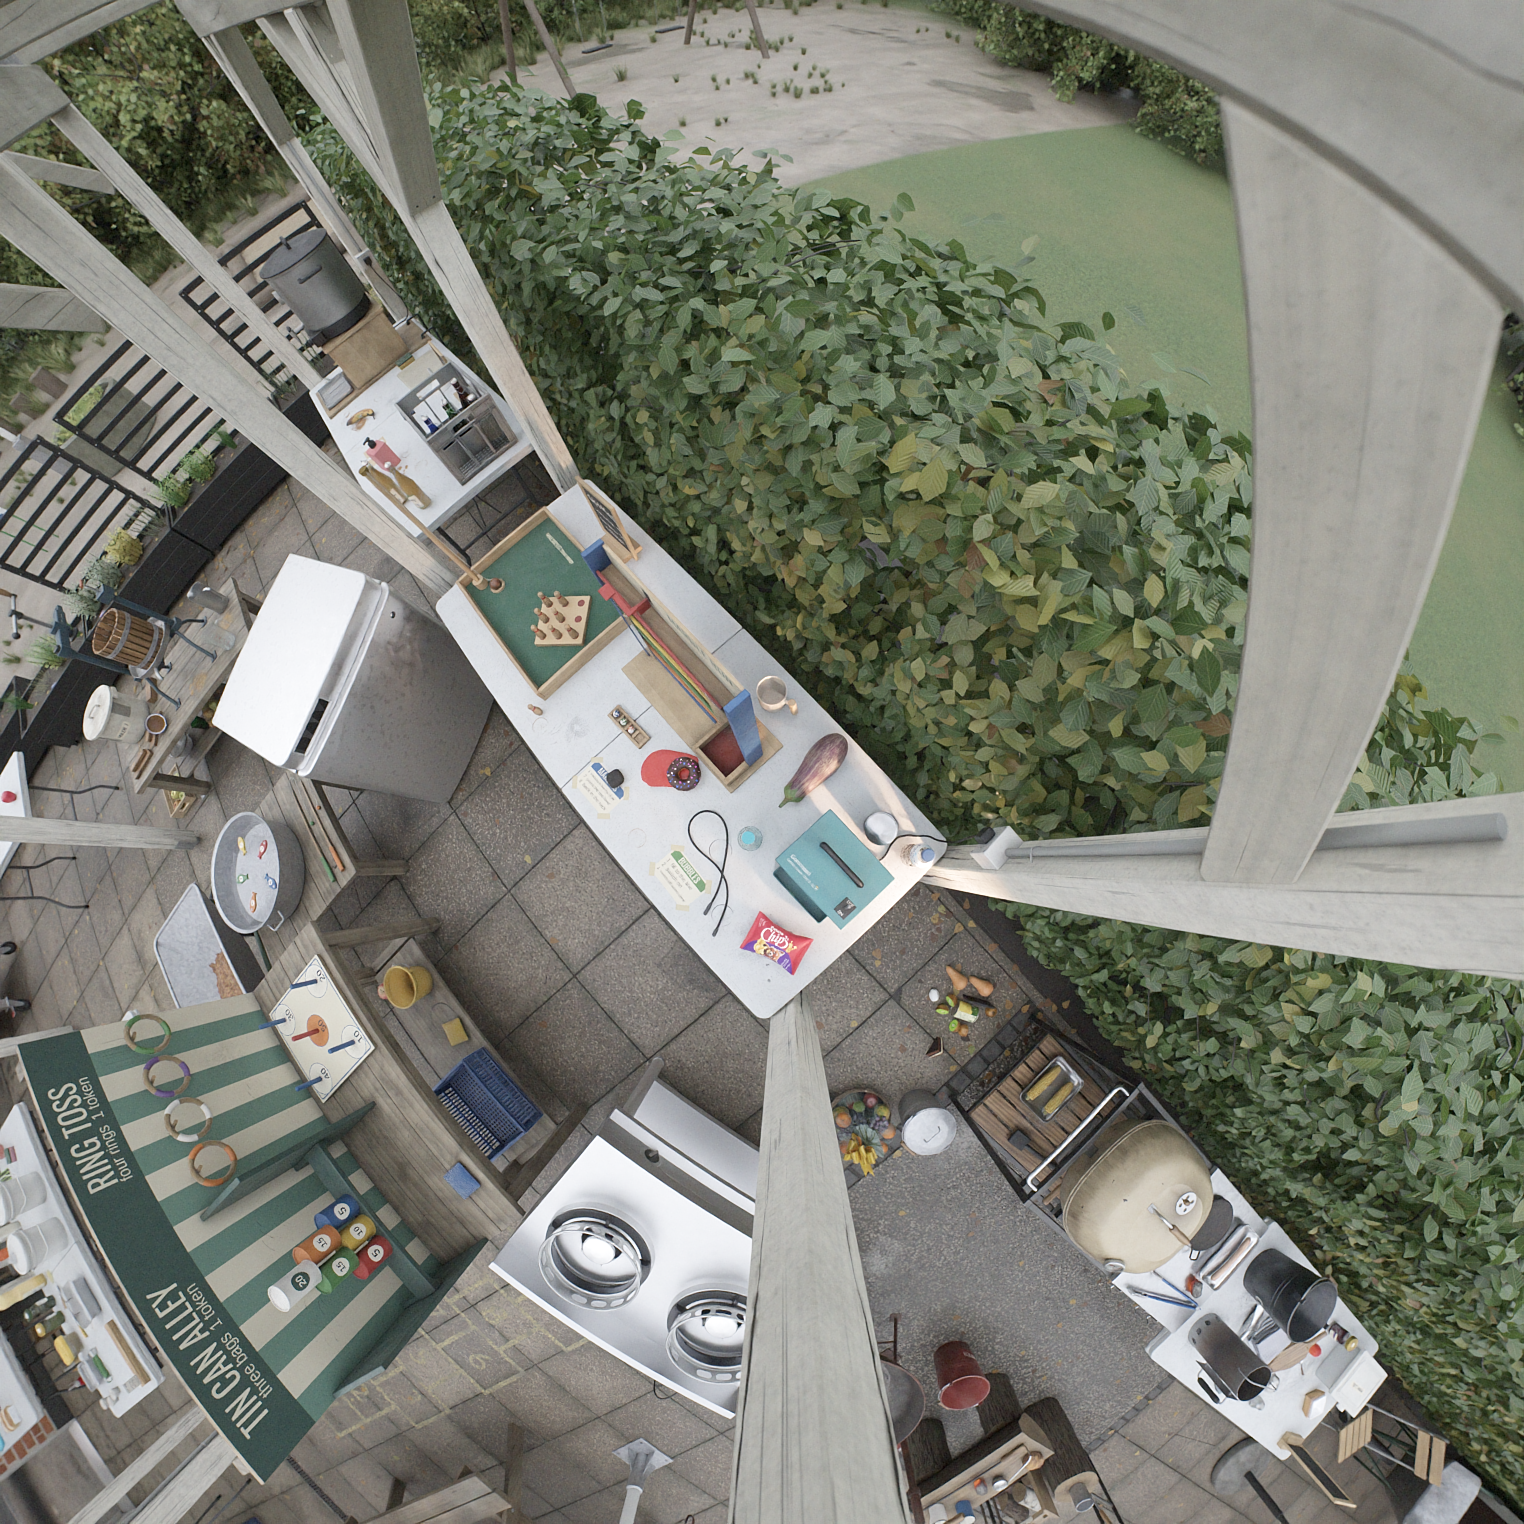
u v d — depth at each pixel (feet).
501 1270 3.190
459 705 6.439
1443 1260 1.735
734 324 2.470
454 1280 3.088
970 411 2.434
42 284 9.511
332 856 5.572
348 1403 4.784
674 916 4.498
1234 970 2.375
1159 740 2.599
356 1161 3.852
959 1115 6.308
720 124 11.710
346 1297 2.636
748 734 3.636
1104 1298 5.547
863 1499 0.523
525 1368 5.273
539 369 4.804
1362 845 0.851
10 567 4.747
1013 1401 4.717
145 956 6.422
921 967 6.730
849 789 4.705
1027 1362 5.335
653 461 4.179
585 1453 4.889
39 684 6.212
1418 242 0.217
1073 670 2.238
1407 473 0.369
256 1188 2.700
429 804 7.089
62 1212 3.306
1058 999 6.585
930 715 3.573
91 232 9.702
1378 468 0.398
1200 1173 3.250
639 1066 6.461
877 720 4.952
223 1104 3.010
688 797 4.689
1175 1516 4.191
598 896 6.875
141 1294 1.481
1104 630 1.825
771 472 3.046
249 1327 1.871
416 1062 6.348
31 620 3.604
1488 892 0.515
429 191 2.040
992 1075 6.403
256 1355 1.761
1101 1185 3.473
